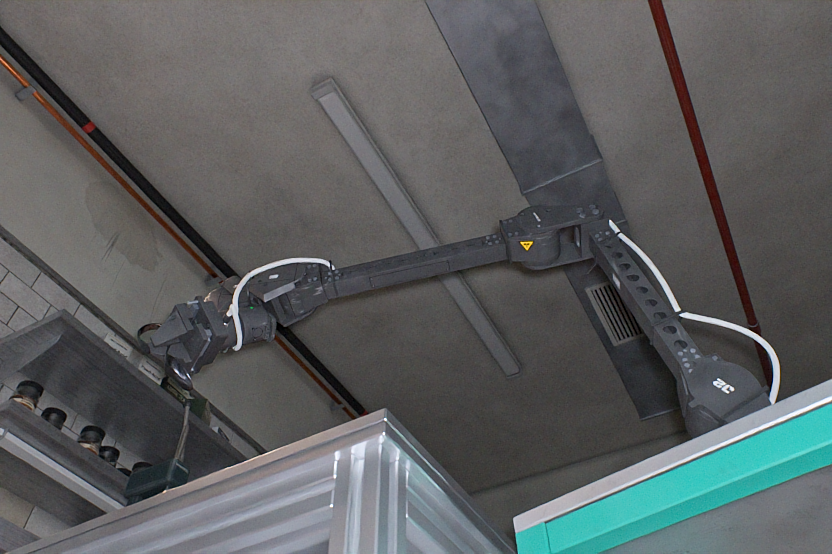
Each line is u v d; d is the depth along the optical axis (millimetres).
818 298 3214
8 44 2270
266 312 1027
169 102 2532
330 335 3339
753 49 2427
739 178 2777
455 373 3534
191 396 2502
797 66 2471
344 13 2327
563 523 606
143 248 2571
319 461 603
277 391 3013
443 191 2797
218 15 2328
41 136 2321
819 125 2626
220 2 2300
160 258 2637
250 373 2881
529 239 1034
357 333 3332
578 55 2432
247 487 627
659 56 2439
